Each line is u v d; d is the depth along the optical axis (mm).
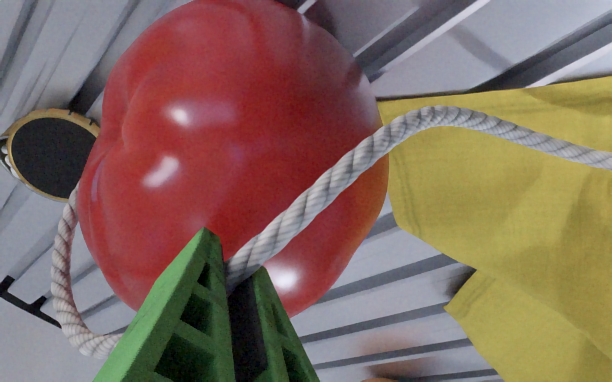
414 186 194
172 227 113
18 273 443
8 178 297
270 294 95
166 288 79
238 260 93
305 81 118
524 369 251
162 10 176
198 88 113
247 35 121
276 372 74
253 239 94
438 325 269
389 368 325
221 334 71
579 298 190
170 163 114
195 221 112
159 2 188
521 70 164
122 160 123
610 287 180
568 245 186
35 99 234
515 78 163
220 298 79
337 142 119
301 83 117
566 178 172
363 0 150
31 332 470
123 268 125
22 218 330
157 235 114
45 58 211
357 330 307
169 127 114
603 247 178
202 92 113
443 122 124
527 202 184
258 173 111
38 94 230
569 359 243
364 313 284
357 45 161
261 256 93
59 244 147
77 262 355
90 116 230
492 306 230
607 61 141
